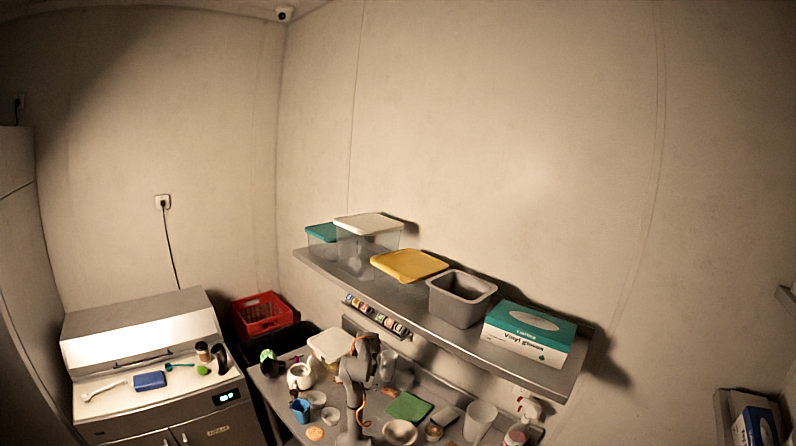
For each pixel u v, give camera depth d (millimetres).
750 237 378
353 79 1284
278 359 1259
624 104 602
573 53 667
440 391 1132
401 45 1074
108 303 1163
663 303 574
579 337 732
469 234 992
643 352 610
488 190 924
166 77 1219
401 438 911
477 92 897
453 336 751
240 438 1113
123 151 1139
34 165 680
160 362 1018
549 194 791
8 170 411
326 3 1367
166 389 871
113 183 1127
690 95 463
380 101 1190
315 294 1757
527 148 817
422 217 1121
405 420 955
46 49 561
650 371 588
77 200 962
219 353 1045
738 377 358
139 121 1172
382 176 1236
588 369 732
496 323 709
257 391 1434
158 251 1407
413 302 916
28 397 290
